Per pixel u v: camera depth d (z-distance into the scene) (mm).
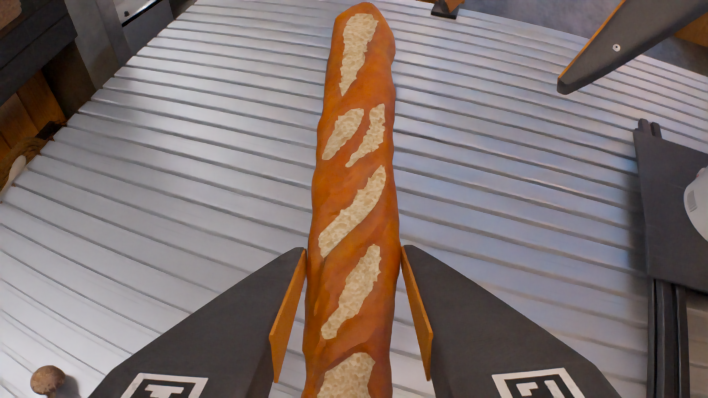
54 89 1063
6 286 579
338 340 175
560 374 92
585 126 740
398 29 949
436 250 592
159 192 683
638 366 470
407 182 667
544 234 601
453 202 648
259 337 120
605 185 653
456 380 96
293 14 1009
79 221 639
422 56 876
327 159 210
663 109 775
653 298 509
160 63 900
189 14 1035
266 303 143
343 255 187
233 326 126
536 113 762
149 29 1784
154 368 102
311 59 878
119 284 583
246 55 898
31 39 746
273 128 751
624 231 597
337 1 1037
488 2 2493
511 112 774
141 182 685
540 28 956
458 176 672
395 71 847
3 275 577
